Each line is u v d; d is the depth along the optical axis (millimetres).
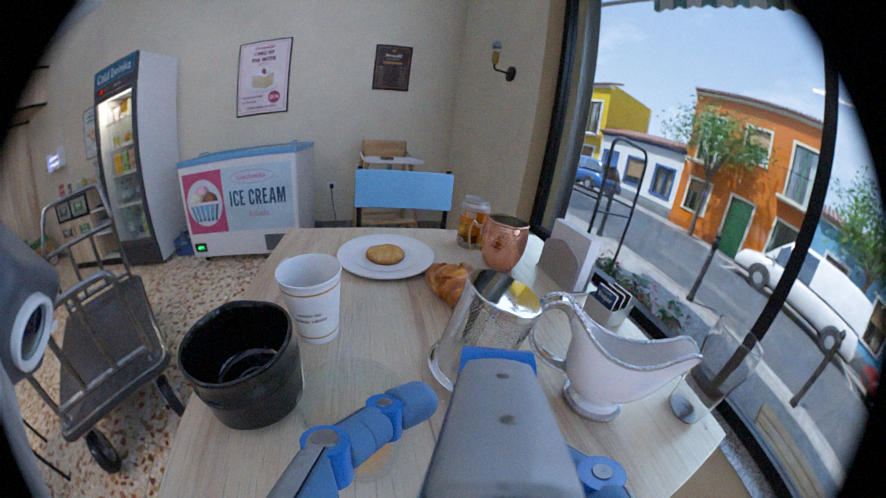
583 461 64
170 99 1227
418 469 195
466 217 565
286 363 198
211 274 1611
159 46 901
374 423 89
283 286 249
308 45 1534
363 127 2099
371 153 2055
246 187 1535
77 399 269
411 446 214
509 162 1379
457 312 231
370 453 82
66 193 979
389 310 383
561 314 422
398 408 100
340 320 350
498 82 1367
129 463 409
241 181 1499
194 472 133
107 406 374
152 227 1404
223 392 150
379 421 91
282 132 1914
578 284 476
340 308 372
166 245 1629
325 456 65
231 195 1524
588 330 218
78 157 917
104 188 996
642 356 247
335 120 1998
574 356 235
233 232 1671
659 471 175
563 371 255
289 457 181
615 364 213
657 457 191
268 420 187
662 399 263
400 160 1843
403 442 217
